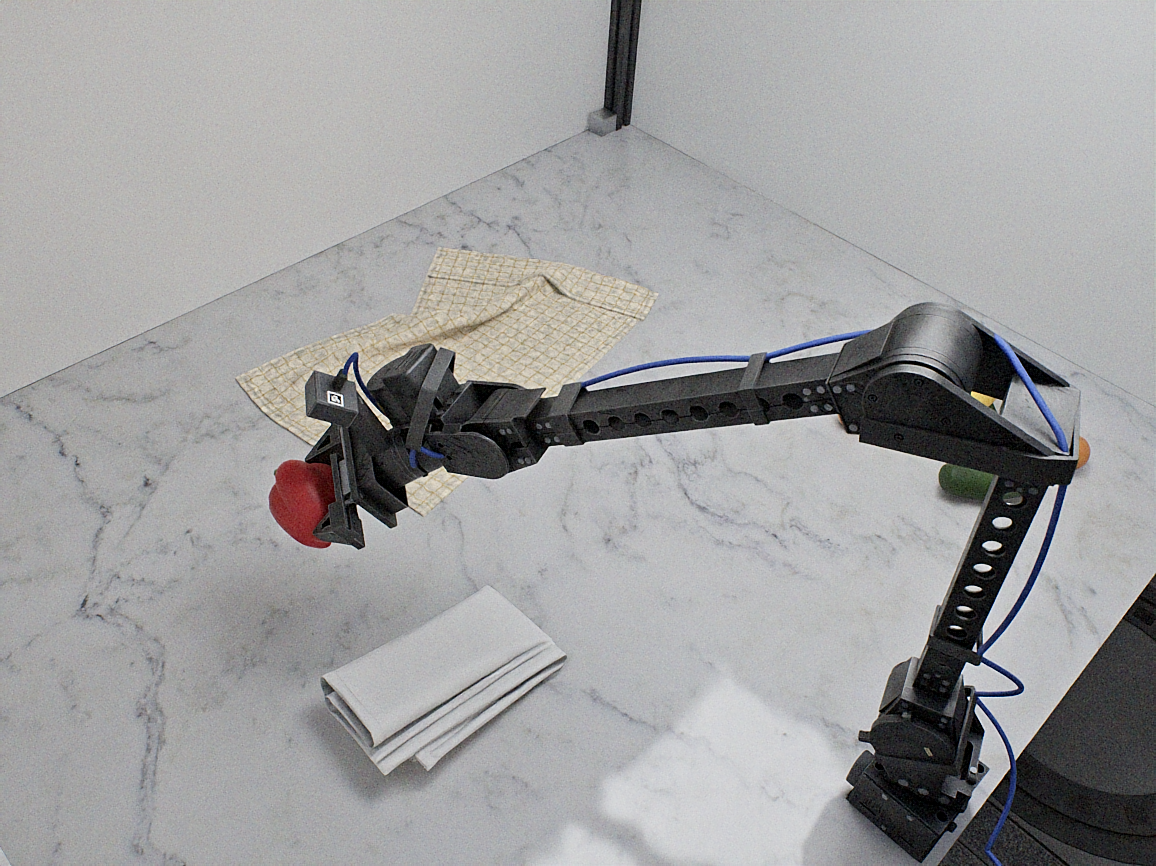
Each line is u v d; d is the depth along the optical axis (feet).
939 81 4.761
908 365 2.105
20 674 3.502
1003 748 3.501
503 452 2.894
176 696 3.473
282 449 4.301
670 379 2.661
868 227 5.466
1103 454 4.542
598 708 3.525
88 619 3.668
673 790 3.330
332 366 4.603
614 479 4.281
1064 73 4.335
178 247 4.654
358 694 3.263
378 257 5.286
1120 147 4.318
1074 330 4.889
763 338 4.988
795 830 3.258
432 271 5.182
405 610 3.766
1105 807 6.378
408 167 5.410
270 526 4.008
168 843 3.126
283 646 3.632
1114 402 4.792
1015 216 4.819
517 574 3.908
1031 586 2.342
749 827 3.257
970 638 2.656
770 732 3.496
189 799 3.226
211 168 4.551
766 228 5.666
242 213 4.805
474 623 3.610
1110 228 4.519
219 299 4.977
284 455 4.277
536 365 4.740
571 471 4.300
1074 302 4.818
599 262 5.359
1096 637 3.846
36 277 4.238
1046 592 3.983
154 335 4.766
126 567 3.836
